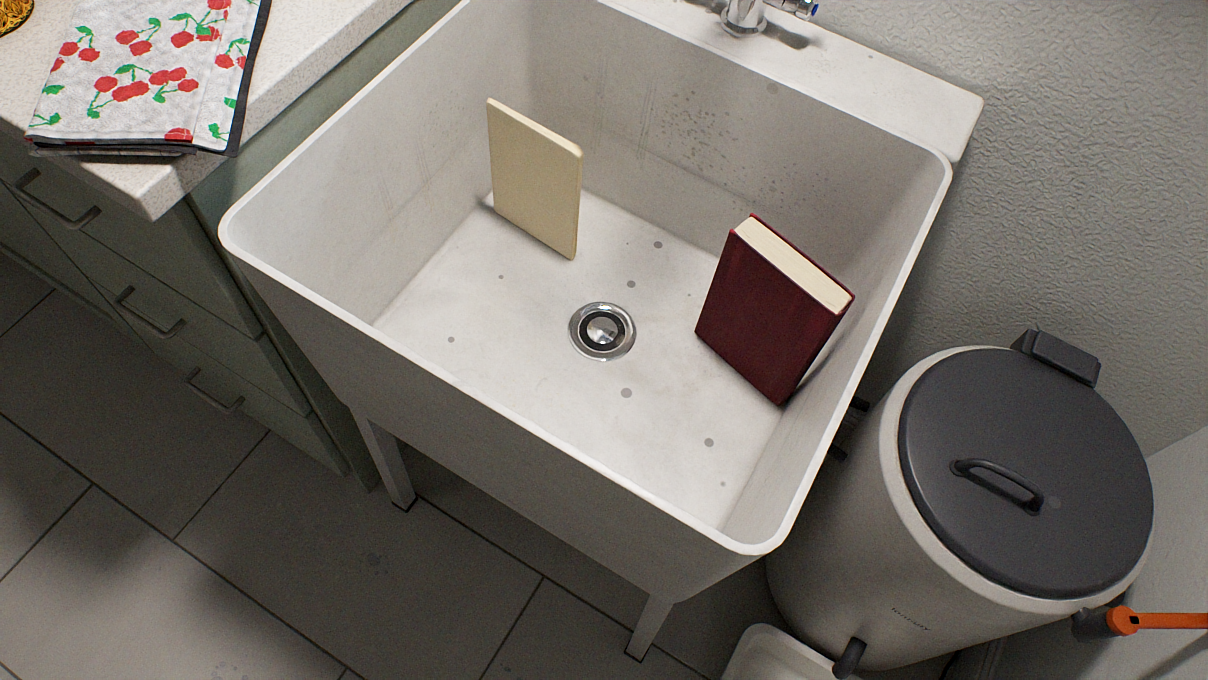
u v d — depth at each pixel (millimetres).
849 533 1017
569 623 1349
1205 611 846
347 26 760
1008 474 837
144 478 1423
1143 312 951
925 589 914
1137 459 910
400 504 1400
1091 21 736
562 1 901
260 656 1286
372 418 937
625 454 931
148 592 1324
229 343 998
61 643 1273
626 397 969
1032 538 848
